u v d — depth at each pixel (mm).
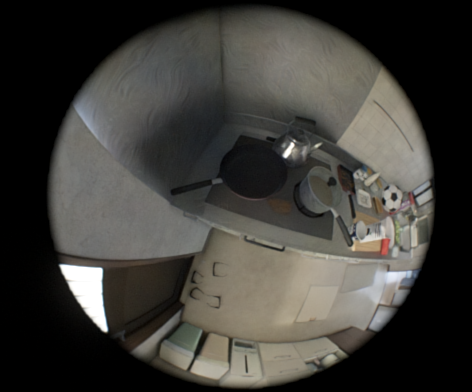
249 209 439
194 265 1052
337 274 951
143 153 241
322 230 402
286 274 1022
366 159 456
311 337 531
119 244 202
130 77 77
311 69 230
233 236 1201
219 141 601
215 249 1138
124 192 213
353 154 498
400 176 295
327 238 387
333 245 379
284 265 1067
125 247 226
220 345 479
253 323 761
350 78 158
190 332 557
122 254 210
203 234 1003
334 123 416
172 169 397
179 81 218
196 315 779
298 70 263
